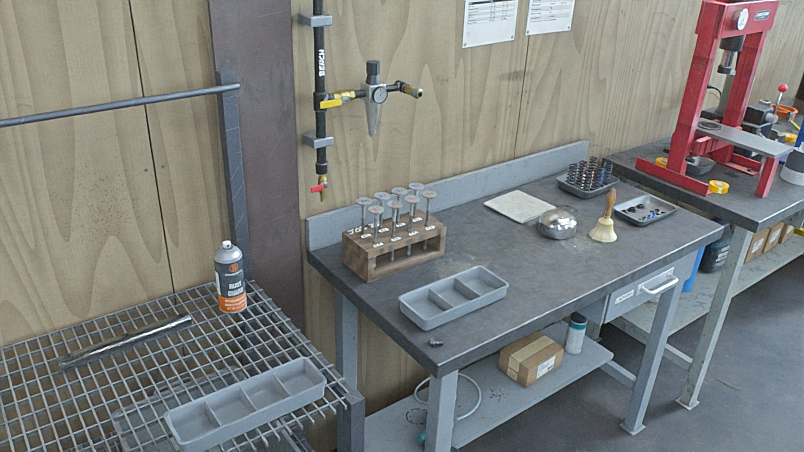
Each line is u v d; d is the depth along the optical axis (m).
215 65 1.452
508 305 1.628
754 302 3.273
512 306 1.625
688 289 2.939
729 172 2.457
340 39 1.651
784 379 2.753
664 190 2.354
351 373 2.030
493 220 2.034
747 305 3.247
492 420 2.169
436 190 2.031
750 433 2.469
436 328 1.534
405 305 1.548
